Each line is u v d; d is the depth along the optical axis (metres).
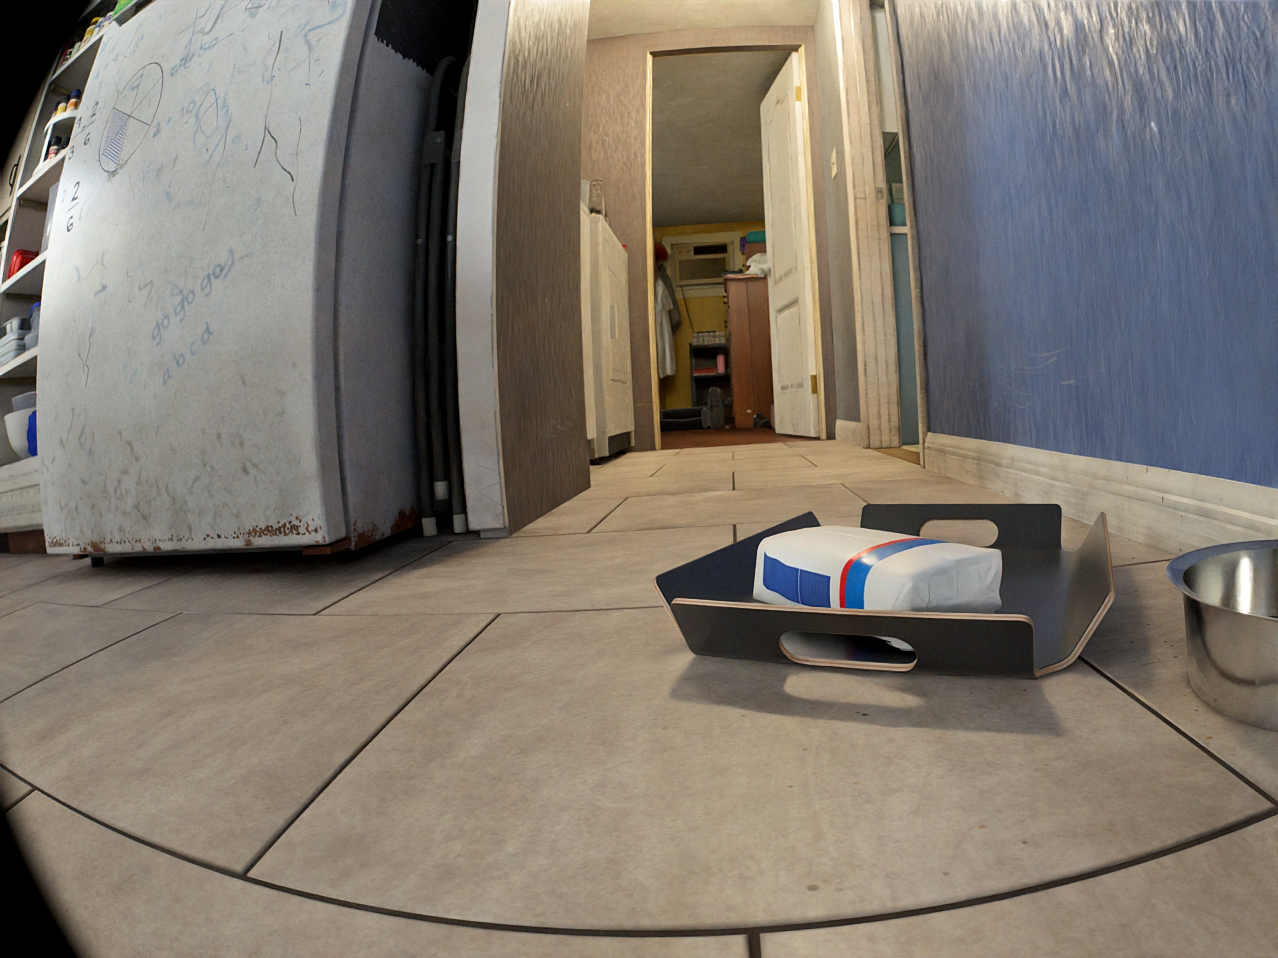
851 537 0.580
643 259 3.274
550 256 1.438
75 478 0.733
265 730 0.357
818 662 0.495
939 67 1.417
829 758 0.363
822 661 0.495
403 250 1.055
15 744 0.211
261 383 0.774
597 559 0.910
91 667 0.395
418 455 1.098
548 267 1.422
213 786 0.273
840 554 0.543
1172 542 0.747
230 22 0.680
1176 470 0.752
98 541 0.753
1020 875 0.246
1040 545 0.808
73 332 0.703
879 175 2.560
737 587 0.656
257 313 0.762
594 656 0.537
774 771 0.352
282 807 0.272
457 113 1.048
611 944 0.215
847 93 2.515
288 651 0.518
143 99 0.667
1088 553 0.663
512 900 0.235
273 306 0.764
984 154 1.242
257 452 0.783
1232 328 0.620
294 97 0.726
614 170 3.210
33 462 0.933
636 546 0.990
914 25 1.546
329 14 0.713
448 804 0.305
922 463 1.856
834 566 0.535
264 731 0.355
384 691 0.447
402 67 0.939
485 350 1.062
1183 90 0.613
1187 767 0.305
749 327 5.979
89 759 0.247
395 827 0.277
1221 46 0.526
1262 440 0.591
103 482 0.745
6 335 0.876
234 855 0.218
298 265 0.763
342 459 0.875
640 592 0.733
